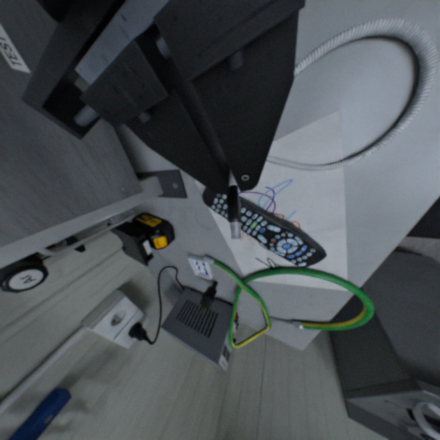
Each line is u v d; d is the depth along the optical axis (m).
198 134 0.059
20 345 0.230
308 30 0.099
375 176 0.129
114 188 0.186
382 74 0.096
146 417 0.541
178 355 0.718
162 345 0.587
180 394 0.750
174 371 0.699
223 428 0.638
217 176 0.086
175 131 0.059
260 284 0.319
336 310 0.258
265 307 0.354
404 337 0.476
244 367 0.813
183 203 0.273
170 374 0.668
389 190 0.130
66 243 0.242
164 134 0.061
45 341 0.258
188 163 0.078
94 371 0.345
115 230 0.268
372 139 0.117
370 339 0.561
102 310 0.322
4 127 0.105
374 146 0.115
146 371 0.515
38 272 0.185
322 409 0.648
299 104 0.124
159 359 0.578
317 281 0.236
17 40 0.105
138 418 0.501
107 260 0.347
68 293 0.283
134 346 0.452
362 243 0.169
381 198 0.137
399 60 0.090
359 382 0.586
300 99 0.122
